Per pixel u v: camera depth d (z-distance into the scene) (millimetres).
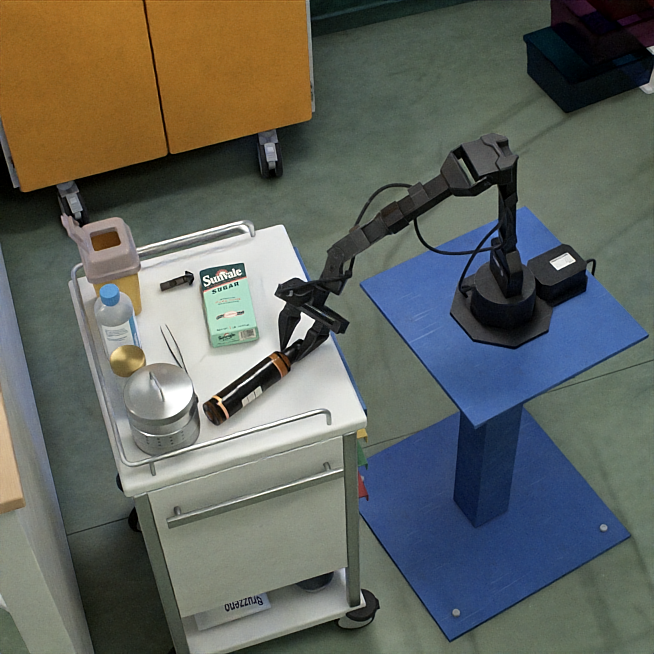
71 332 3637
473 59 4348
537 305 2621
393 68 4331
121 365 2328
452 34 4440
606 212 3864
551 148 4052
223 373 2419
